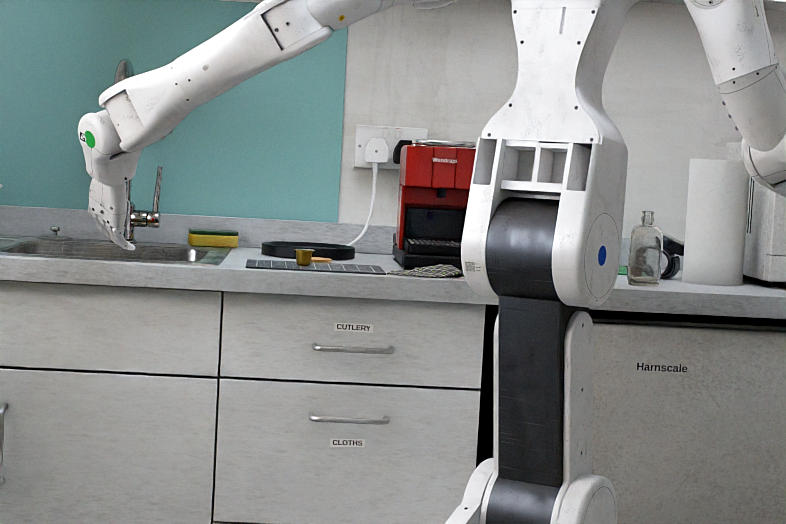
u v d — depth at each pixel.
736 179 2.824
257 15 2.286
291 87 3.179
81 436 2.639
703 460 2.694
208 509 2.660
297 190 3.195
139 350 2.633
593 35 2.278
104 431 2.640
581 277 2.231
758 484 2.703
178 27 3.158
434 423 2.669
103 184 2.503
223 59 2.313
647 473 2.691
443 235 2.962
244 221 3.181
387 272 2.722
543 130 2.295
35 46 3.145
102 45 3.152
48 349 2.625
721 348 2.681
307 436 2.659
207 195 3.186
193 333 2.636
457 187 2.821
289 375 2.650
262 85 3.175
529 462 2.359
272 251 2.947
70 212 3.161
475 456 2.677
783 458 2.702
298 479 2.664
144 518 2.655
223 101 3.174
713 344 2.680
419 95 3.199
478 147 2.332
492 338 2.836
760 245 2.884
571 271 2.229
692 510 2.700
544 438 2.338
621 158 2.316
